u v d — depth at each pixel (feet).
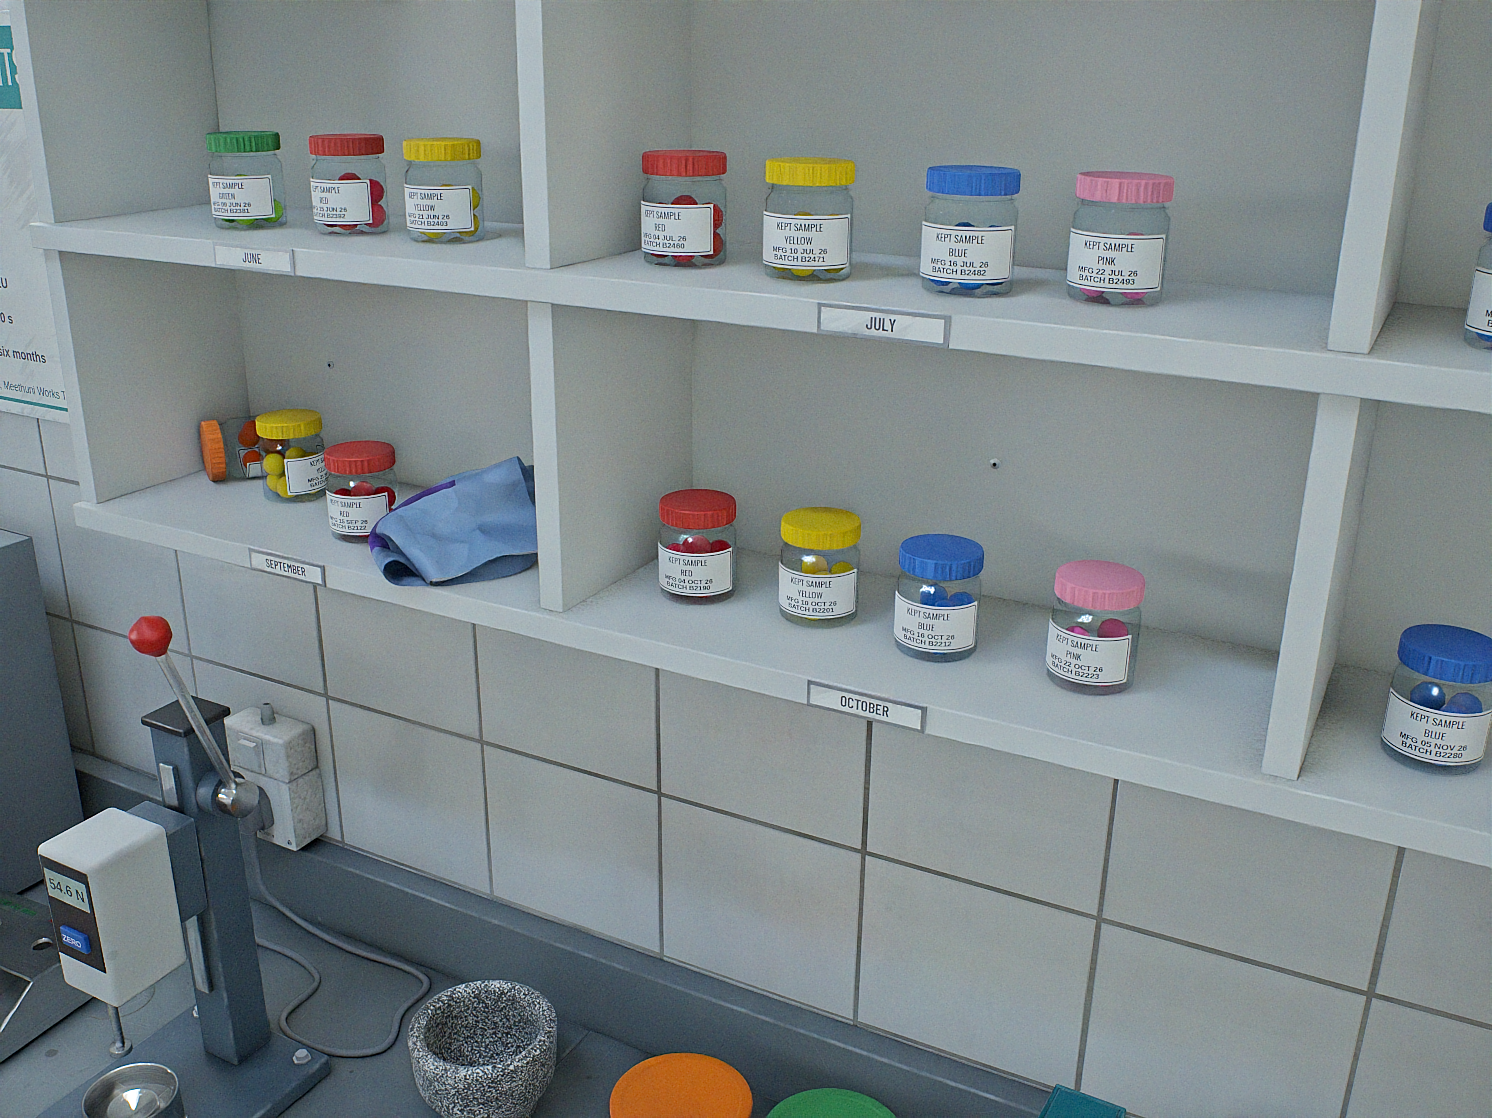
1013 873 3.595
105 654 5.176
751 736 3.858
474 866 4.561
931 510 3.351
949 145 3.056
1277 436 2.918
